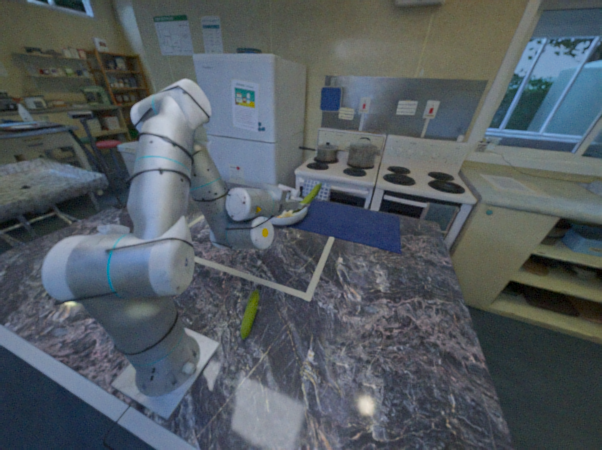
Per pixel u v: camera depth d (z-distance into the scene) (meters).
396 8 1.482
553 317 1.579
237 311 0.758
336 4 1.582
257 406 0.538
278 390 0.567
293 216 1.153
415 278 0.924
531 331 1.544
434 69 1.563
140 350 0.457
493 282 1.516
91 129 4.387
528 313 1.600
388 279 0.913
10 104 3.366
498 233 1.352
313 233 1.177
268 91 1.401
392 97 1.726
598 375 1.316
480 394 0.577
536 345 1.459
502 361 1.363
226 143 1.711
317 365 0.622
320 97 1.884
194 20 1.984
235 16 1.851
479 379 0.607
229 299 0.799
